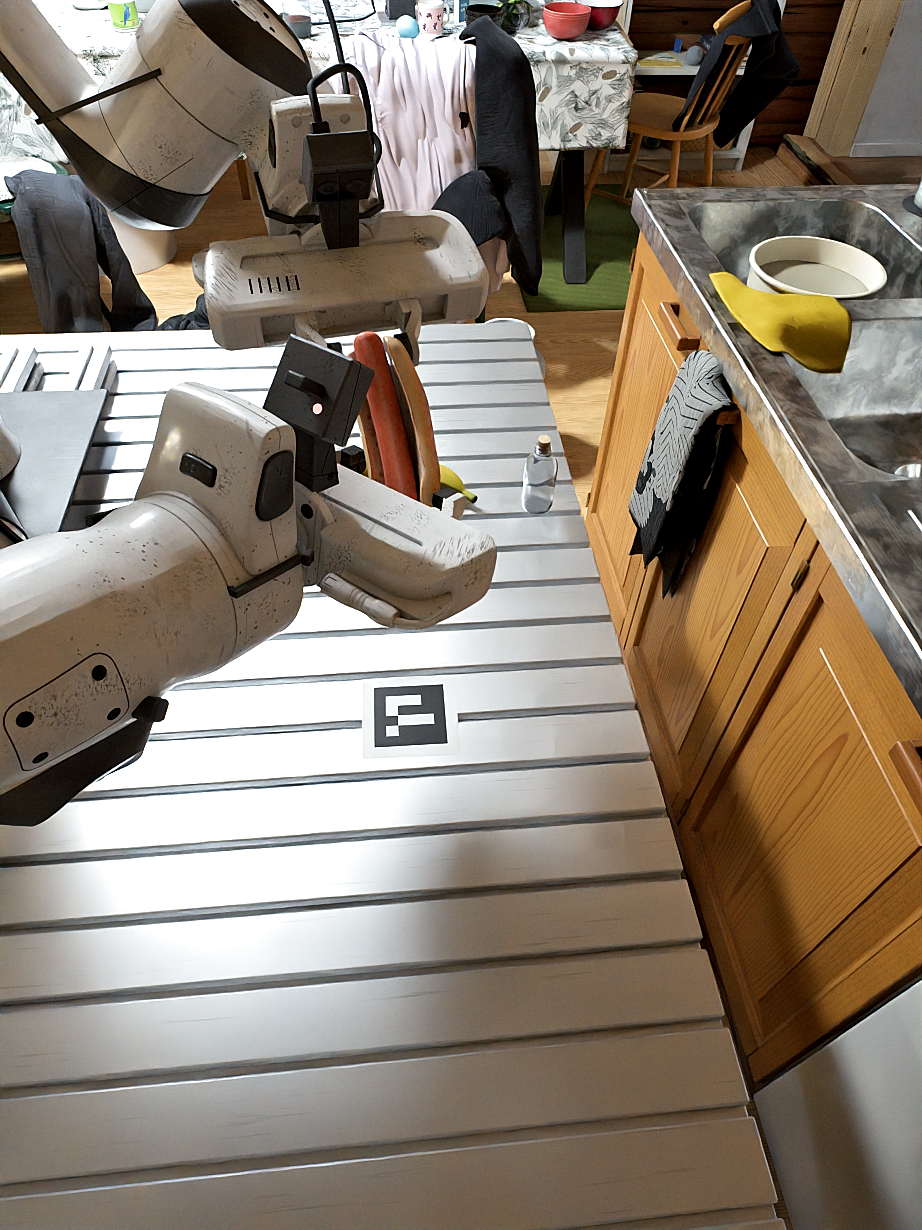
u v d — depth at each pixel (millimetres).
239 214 3368
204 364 1190
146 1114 561
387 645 845
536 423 1113
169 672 338
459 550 424
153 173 588
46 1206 526
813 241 1322
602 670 831
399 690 807
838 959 929
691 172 3804
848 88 3761
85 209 2363
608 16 2557
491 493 1012
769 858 1076
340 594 398
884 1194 851
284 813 715
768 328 1076
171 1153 547
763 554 1038
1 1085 571
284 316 556
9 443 949
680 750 1397
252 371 1181
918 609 749
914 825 768
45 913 651
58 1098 566
